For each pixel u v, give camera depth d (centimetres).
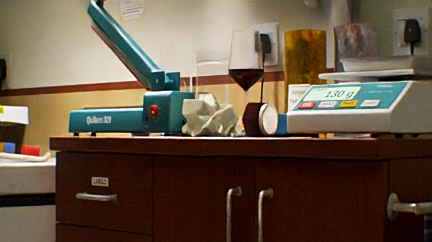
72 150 239.0
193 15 278.7
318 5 243.2
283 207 188.2
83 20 320.0
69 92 325.7
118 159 227.9
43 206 251.8
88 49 317.6
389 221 171.4
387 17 226.9
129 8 301.1
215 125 208.3
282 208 188.4
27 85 346.2
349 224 175.8
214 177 203.0
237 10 265.1
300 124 189.6
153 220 218.0
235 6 265.7
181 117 219.9
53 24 333.7
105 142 228.6
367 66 193.7
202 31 275.7
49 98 335.0
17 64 351.7
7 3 357.9
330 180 179.3
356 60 194.9
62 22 329.5
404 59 186.9
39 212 250.8
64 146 241.6
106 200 226.8
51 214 253.7
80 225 242.1
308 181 183.4
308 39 232.2
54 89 332.7
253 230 194.3
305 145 181.5
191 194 208.4
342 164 177.2
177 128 219.0
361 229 173.7
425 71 183.9
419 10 219.0
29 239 248.4
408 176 176.0
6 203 243.1
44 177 252.0
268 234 191.1
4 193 242.8
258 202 188.7
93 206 235.4
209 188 204.1
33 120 342.8
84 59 319.3
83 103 319.4
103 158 232.4
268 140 188.7
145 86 229.4
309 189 183.2
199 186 206.5
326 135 231.4
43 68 338.2
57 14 331.9
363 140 171.1
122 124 230.4
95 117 238.9
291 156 184.2
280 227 188.7
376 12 229.4
